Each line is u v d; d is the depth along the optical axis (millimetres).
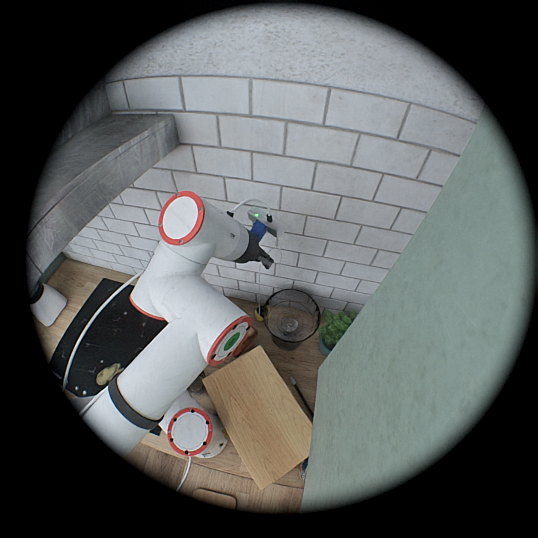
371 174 480
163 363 245
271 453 534
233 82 393
